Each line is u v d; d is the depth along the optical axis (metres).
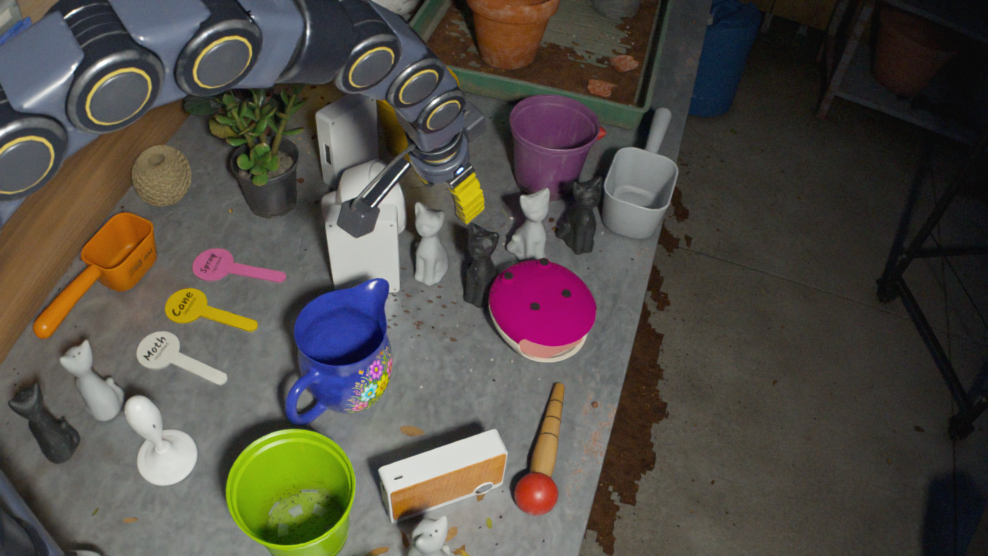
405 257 0.998
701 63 2.399
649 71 1.260
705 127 2.565
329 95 1.163
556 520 0.826
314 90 1.168
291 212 1.024
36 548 0.562
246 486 0.731
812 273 2.248
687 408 1.950
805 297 2.193
